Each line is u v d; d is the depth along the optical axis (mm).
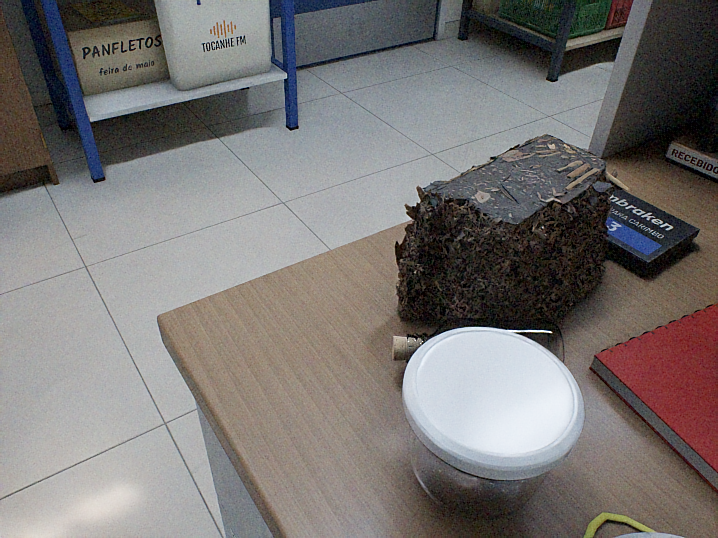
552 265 403
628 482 332
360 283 452
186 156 2096
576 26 2650
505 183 389
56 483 1146
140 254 1678
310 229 1792
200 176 1999
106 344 1419
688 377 373
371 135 2253
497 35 3134
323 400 368
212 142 2178
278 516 311
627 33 538
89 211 1828
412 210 384
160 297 1547
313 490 323
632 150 623
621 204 515
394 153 2153
